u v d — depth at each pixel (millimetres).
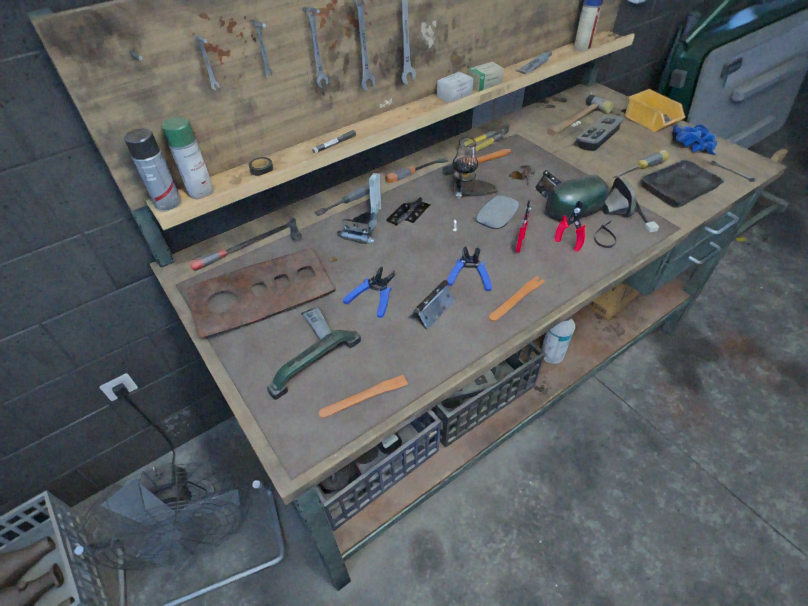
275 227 1468
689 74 2047
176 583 1614
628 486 1788
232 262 1363
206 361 1153
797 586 1568
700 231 1554
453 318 1214
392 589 1588
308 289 1262
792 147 3207
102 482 1795
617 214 1462
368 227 1374
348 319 1219
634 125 1802
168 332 1564
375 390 1073
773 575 1590
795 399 2004
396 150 1668
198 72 1105
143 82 1054
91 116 1035
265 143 1304
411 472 1574
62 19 915
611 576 1599
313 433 1020
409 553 1658
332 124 1389
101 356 1476
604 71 2082
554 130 1753
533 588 1581
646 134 1760
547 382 1781
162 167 1106
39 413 1466
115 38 979
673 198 1467
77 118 1074
